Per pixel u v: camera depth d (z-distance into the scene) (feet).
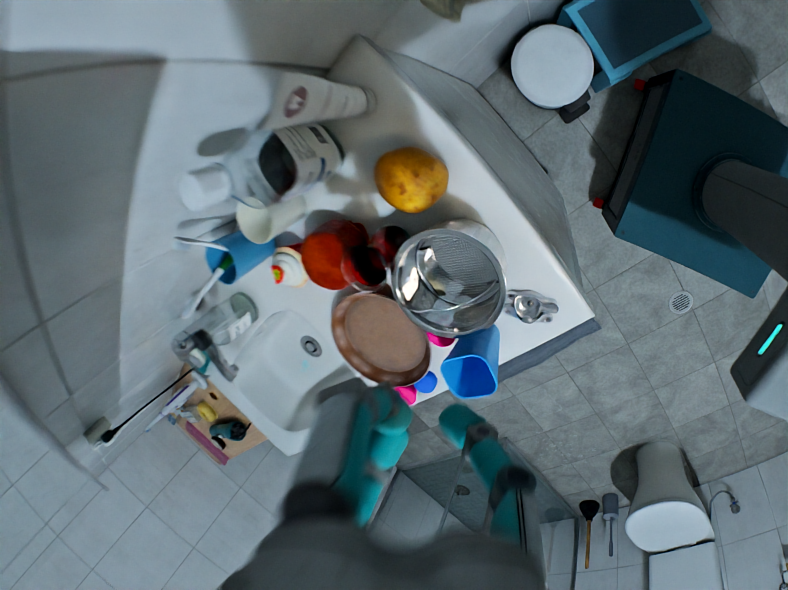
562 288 1.319
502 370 5.073
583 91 2.263
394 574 0.236
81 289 0.989
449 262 1.455
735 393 3.720
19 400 0.897
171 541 3.992
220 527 4.618
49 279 0.787
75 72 0.421
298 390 3.130
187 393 3.212
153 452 4.474
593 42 2.159
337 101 0.986
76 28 0.348
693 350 3.741
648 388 4.287
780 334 0.920
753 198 1.446
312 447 0.350
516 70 2.348
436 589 0.222
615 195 2.947
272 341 2.929
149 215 1.063
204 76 0.749
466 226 1.244
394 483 7.250
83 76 0.444
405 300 1.377
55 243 0.719
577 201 3.506
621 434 4.868
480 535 0.258
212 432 3.788
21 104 0.359
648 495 3.775
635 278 3.654
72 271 0.876
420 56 1.664
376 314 1.736
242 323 1.976
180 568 3.862
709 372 3.771
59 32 0.324
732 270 2.328
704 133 1.941
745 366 1.090
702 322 3.522
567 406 4.996
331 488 0.294
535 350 4.683
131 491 3.957
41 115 0.420
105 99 0.542
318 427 0.386
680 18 1.733
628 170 2.686
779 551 2.745
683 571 3.495
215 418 3.762
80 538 3.085
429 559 0.249
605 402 4.690
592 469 5.494
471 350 1.289
